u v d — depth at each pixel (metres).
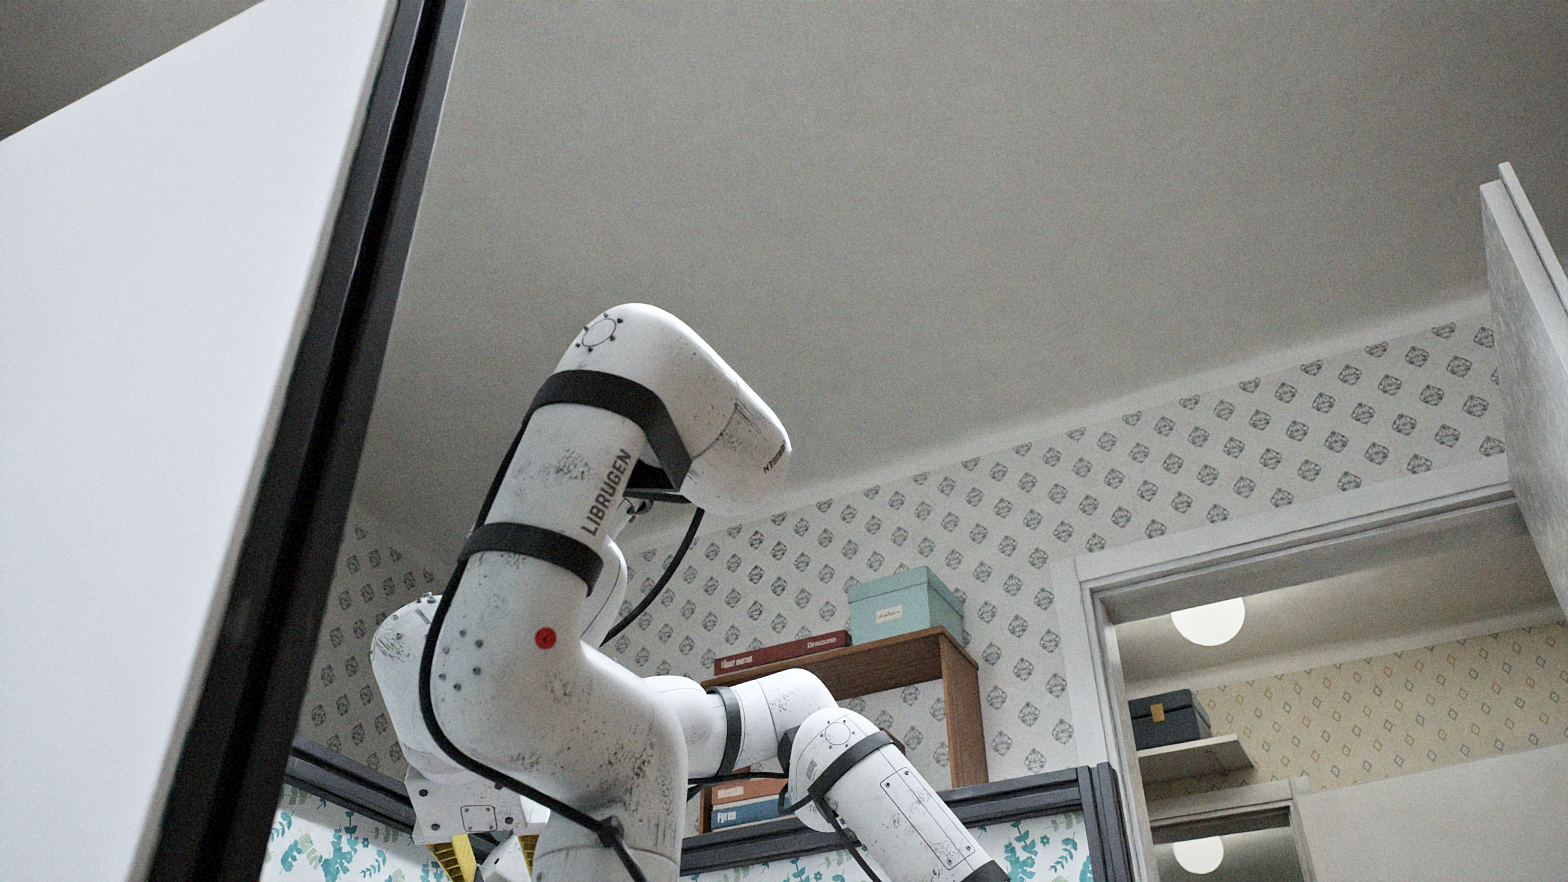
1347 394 2.634
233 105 0.591
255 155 0.551
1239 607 3.414
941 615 2.657
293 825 1.428
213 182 0.556
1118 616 2.789
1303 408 2.664
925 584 2.636
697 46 2.096
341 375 0.484
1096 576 2.676
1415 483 2.455
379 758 3.071
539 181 2.338
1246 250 2.502
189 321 0.498
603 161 2.299
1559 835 3.297
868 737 1.122
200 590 0.399
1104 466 2.818
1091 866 1.450
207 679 0.385
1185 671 4.094
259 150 0.551
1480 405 2.490
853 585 2.724
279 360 0.451
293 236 0.495
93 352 0.523
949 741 2.423
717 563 3.205
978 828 1.577
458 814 0.884
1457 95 2.195
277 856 1.397
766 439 0.784
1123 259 2.520
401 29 0.577
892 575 2.686
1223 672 4.070
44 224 0.621
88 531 0.449
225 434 0.441
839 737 1.121
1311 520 2.516
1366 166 2.326
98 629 0.414
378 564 3.254
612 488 0.669
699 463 0.758
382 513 3.270
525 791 0.642
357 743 3.021
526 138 2.254
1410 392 2.571
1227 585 2.676
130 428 0.475
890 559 2.959
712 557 3.224
